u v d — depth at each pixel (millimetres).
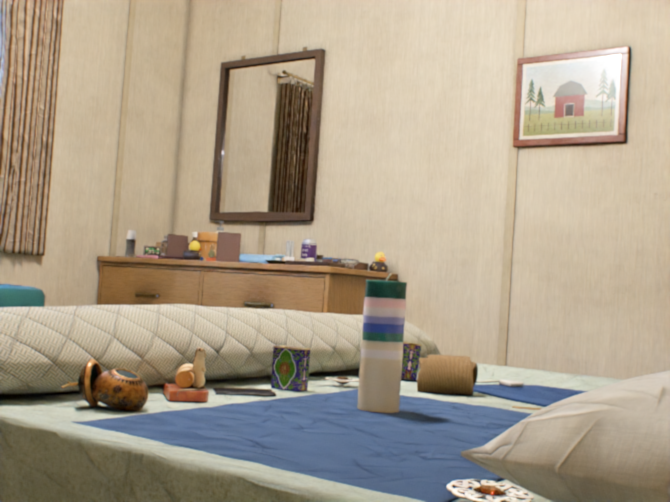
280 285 3201
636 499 543
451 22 3409
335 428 1104
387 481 812
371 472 843
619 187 2967
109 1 3880
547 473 570
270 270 3235
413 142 3468
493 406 1459
